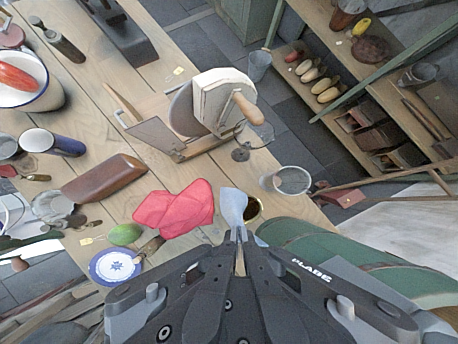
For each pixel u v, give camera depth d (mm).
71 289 630
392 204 783
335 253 161
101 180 288
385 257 145
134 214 349
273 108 1179
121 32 328
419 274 116
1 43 343
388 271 121
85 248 342
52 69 367
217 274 58
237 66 1192
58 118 360
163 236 338
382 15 723
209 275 57
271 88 1190
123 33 328
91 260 328
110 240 272
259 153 373
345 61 722
